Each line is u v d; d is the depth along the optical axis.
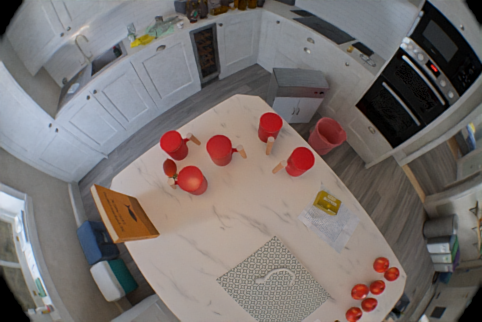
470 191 0.526
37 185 0.683
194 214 0.565
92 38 0.879
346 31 1.293
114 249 1.130
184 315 0.398
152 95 1.486
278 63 1.839
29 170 0.611
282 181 0.622
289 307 0.421
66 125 0.892
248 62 2.116
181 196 0.589
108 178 1.491
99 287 0.742
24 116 0.420
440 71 0.417
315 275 0.477
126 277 1.010
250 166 0.643
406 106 0.821
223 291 0.455
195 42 1.282
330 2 1.149
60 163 1.028
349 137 1.678
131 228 0.384
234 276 0.475
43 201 0.700
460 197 0.702
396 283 0.404
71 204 1.134
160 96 1.579
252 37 1.699
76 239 0.929
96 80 0.889
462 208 0.663
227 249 0.520
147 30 1.167
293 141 0.691
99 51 1.058
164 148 0.535
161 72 1.358
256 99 0.776
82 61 0.968
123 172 0.614
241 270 0.485
